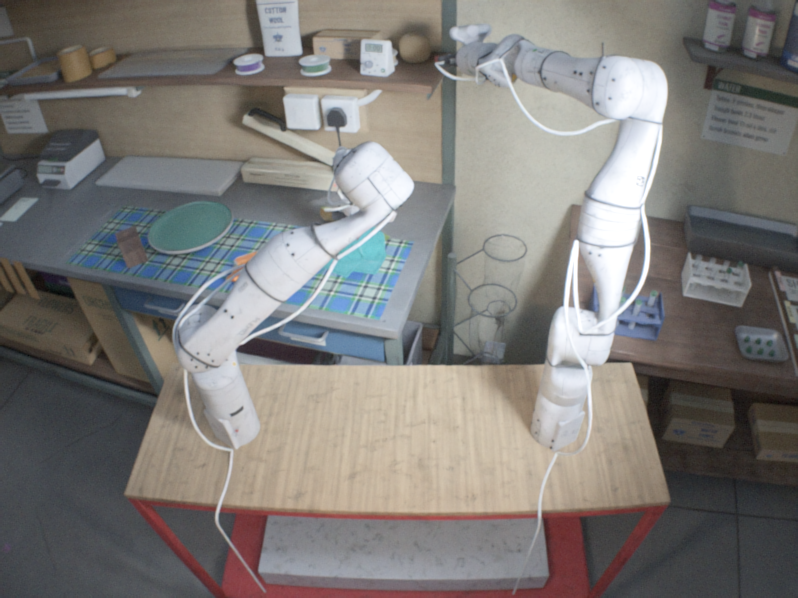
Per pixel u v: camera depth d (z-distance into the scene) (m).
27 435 2.097
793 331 1.258
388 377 1.278
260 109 1.661
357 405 1.223
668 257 1.541
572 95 0.815
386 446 1.143
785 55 1.165
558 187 1.750
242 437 1.135
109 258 1.557
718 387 1.867
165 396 1.249
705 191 1.602
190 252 1.557
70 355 2.115
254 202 1.739
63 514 1.833
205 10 1.561
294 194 1.762
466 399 1.225
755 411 1.707
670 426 1.675
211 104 1.796
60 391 2.281
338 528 1.573
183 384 1.275
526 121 1.632
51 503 1.864
